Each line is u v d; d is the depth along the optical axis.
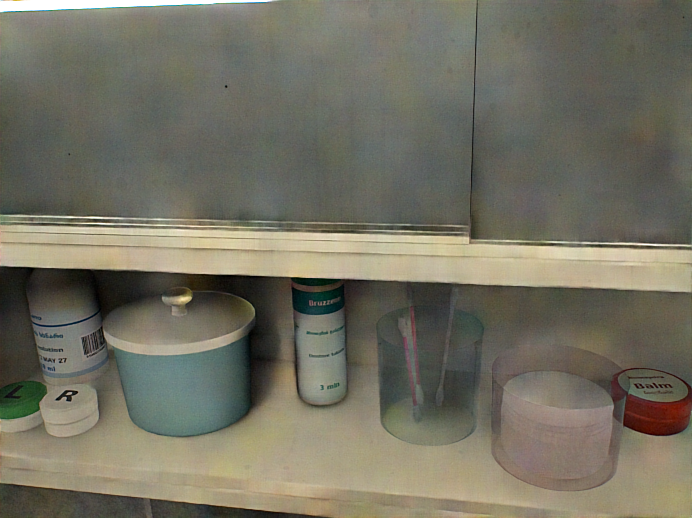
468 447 0.373
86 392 0.404
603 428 0.335
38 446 0.387
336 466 0.361
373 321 0.457
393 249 0.285
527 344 0.442
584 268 0.272
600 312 0.426
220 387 0.385
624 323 0.425
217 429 0.393
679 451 0.364
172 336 0.368
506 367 0.451
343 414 0.409
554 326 0.435
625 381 0.394
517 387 0.362
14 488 0.581
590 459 0.336
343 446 0.378
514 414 0.344
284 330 0.472
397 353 0.462
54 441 0.391
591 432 0.331
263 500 0.343
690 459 0.357
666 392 0.381
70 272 0.435
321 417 0.407
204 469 0.362
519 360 0.447
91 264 0.315
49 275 0.429
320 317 0.397
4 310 0.441
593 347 0.435
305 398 0.419
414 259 0.285
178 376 0.373
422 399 0.408
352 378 0.451
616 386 0.389
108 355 0.472
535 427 0.334
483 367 0.454
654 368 0.432
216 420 0.390
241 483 0.342
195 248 0.303
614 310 0.424
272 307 0.468
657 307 0.418
